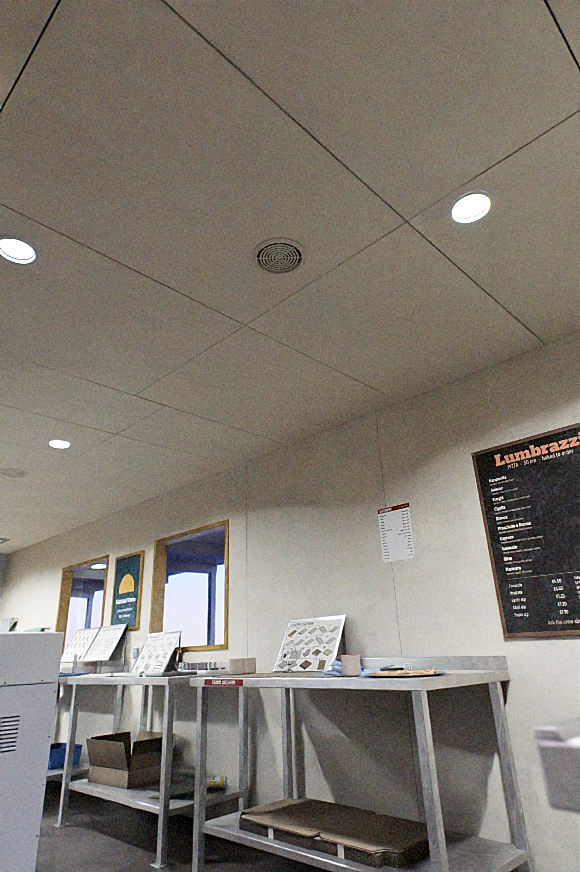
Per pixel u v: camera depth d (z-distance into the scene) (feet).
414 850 6.814
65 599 18.856
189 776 12.059
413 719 8.714
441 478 9.410
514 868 7.250
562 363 8.415
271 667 11.128
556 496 7.942
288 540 11.673
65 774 11.858
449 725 8.288
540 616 7.702
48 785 15.432
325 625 10.200
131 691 14.429
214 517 13.733
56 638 8.542
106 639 15.425
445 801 8.066
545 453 8.205
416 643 8.991
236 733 11.371
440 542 9.127
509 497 8.429
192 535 14.377
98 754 11.793
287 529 11.776
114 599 16.111
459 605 8.629
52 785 15.406
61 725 16.586
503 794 7.546
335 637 9.826
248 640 11.791
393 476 10.136
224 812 11.075
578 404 8.095
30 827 7.606
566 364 8.368
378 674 6.975
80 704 16.106
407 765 8.603
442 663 8.540
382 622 9.542
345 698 9.702
